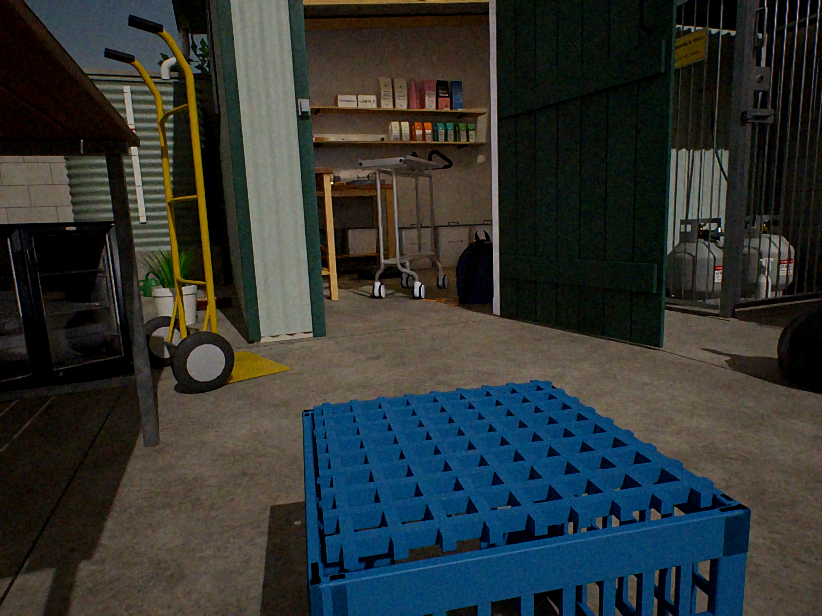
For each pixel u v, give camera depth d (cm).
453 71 606.6
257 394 168.7
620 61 197.2
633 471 45.1
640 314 205.1
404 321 279.9
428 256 396.5
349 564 36.0
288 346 233.7
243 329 277.0
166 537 92.3
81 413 158.0
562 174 230.8
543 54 232.0
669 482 43.0
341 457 50.6
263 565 83.5
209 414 152.4
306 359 209.8
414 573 35.5
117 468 120.1
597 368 181.0
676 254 285.2
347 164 580.7
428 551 85.2
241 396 167.4
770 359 182.8
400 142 573.0
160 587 79.4
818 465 107.7
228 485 109.9
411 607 35.9
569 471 47.5
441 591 36.2
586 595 67.3
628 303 209.2
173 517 98.6
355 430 57.8
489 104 627.5
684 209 317.8
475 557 36.5
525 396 65.1
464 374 180.7
